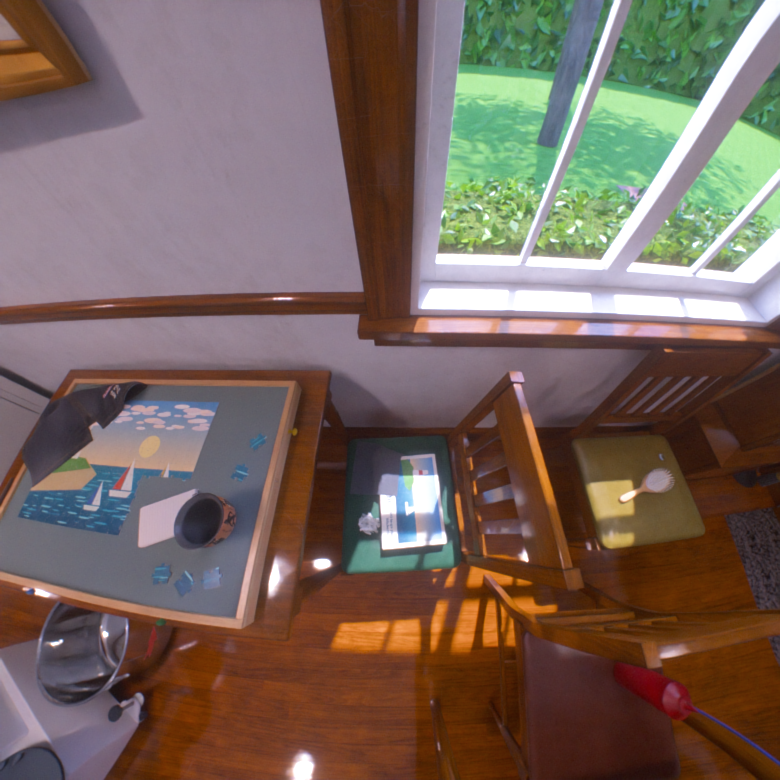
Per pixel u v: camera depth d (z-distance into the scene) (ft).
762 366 2.663
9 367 2.776
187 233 1.465
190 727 2.630
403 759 2.575
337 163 1.189
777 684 2.653
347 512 2.774
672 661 2.953
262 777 2.418
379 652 3.177
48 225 1.335
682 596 3.368
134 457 1.990
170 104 0.950
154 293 1.856
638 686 1.713
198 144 1.089
